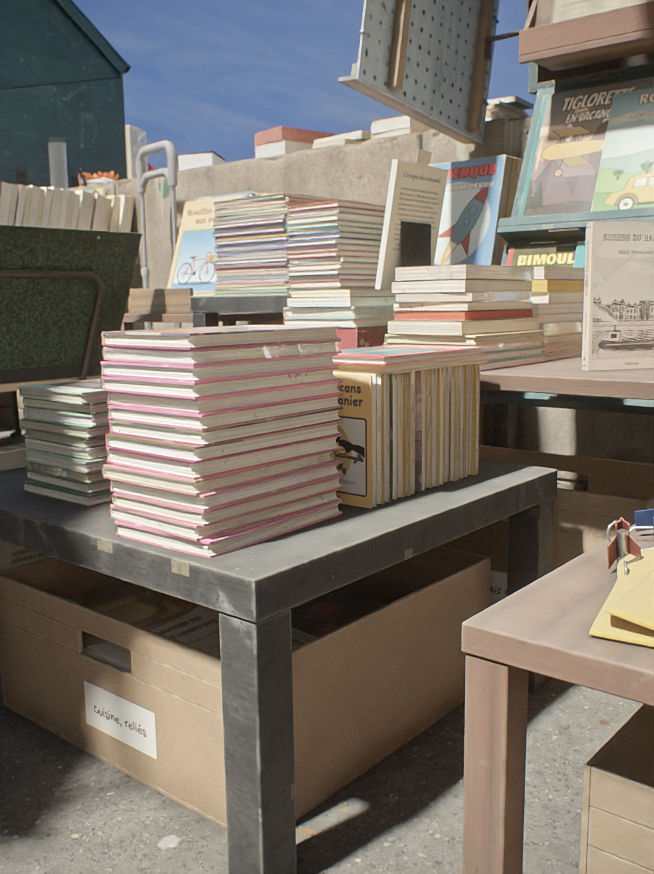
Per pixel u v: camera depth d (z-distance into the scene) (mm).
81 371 2077
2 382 1934
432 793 850
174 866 744
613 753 576
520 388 987
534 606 554
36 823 808
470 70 1830
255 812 683
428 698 975
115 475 762
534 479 998
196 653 789
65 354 2026
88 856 759
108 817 817
